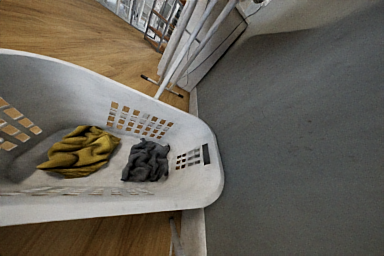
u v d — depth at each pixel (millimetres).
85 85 285
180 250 139
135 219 312
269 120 306
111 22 1395
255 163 279
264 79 403
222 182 274
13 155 256
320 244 151
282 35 444
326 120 209
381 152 148
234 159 337
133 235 289
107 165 356
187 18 397
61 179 280
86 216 119
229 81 631
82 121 372
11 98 213
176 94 1033
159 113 386
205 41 463
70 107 317
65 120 338
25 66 209
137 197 181
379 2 233
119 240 271
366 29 228
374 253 122
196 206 195
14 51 194
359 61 212
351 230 139
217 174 295
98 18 1223
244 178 283
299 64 316
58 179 277
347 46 241
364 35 226
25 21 573
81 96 305
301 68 305
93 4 1468
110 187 323
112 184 332
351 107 191
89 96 310
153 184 398
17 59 196
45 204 109
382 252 119
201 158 380
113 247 259
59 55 552
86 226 257
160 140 523
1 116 210
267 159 260
